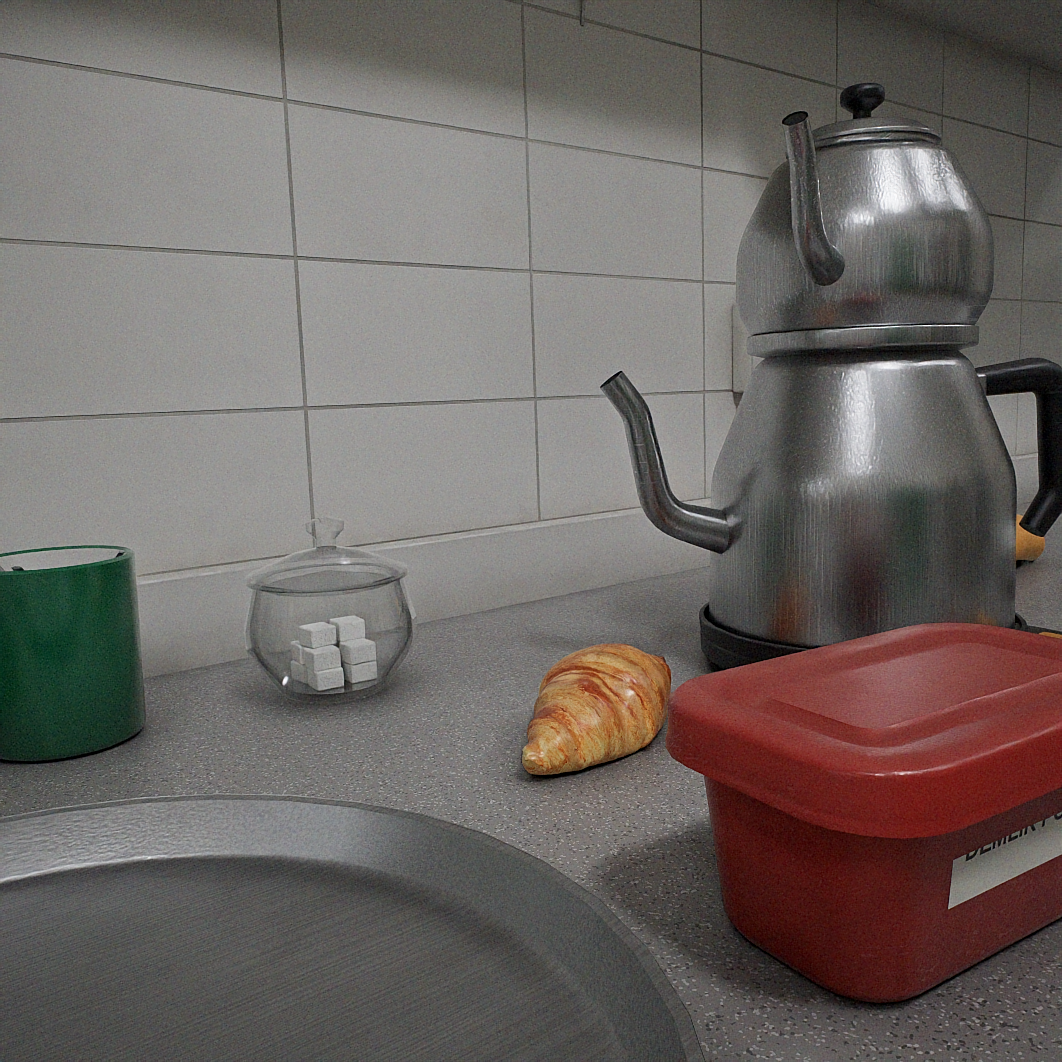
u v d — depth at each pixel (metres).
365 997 0.275
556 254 0.794
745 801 0.280
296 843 0.358
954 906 0.264
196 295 0.621
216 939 0.307
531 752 0.420
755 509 0.535
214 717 0.526
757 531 0.535
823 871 0.259
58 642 0.458
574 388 0.819
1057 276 1.320
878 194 0.498
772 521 0.526
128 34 0.582
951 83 1.122
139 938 0.309
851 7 0.998
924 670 0.315
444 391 0.741
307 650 0.551
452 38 0.717
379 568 0.700
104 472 0.597
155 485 0.616
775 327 0.539
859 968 0.259
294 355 0.665
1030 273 1.274
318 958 0.295
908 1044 0.250
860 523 0.502
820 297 0.510
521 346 0.781
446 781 0.429
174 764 0.460
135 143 0.590
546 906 0.297
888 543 0.500
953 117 1.131
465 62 0.726
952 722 0.274
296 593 0.662
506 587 0.772
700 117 0.880
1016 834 0.274
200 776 0.444
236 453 0.646
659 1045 0.233
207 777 0.442
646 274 0.857
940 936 0.263
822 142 0.528
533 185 0.774
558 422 0.812
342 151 0.673
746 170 0.924
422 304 0.722
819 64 0.975
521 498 0.796
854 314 0.507
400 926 0.311
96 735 0.474
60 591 0.456
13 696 0.458
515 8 0.748
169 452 0.620
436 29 0.708
